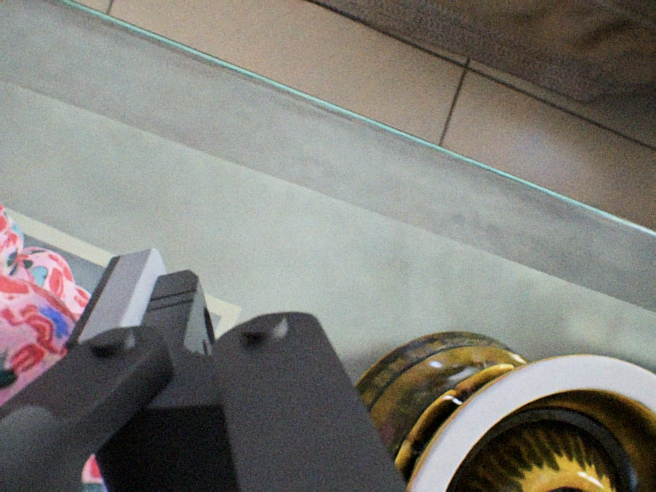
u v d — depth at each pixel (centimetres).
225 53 101.1
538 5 110.3
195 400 10.1
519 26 111.3
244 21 101.5
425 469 18.6
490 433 20.7
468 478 20.4
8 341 12.8
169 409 10.0
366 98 106.7
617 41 111.2
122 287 13.0
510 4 109.9
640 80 109.0
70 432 9.0
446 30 108.3
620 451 21.8
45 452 8.7
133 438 10.3
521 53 112.2
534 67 112.9
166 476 10.4
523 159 113.8
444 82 109.7
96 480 13.4
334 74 105.3
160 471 10.4
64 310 14.0
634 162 118.9
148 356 10.2
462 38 109.4
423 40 107.8
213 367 10.8
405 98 108.2
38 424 8.6
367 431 7.7
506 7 110.0
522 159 113.7
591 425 21.5
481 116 111.5
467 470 20.5
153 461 10.4
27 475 8.4
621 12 108.7
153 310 13.1
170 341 11.8
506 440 20.6
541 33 111.9
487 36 110.5
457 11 108.5
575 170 116.2
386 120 107.7
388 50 107.1
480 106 111.4
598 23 110.0
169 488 10.5
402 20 106.6
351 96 106.1
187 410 10.0
